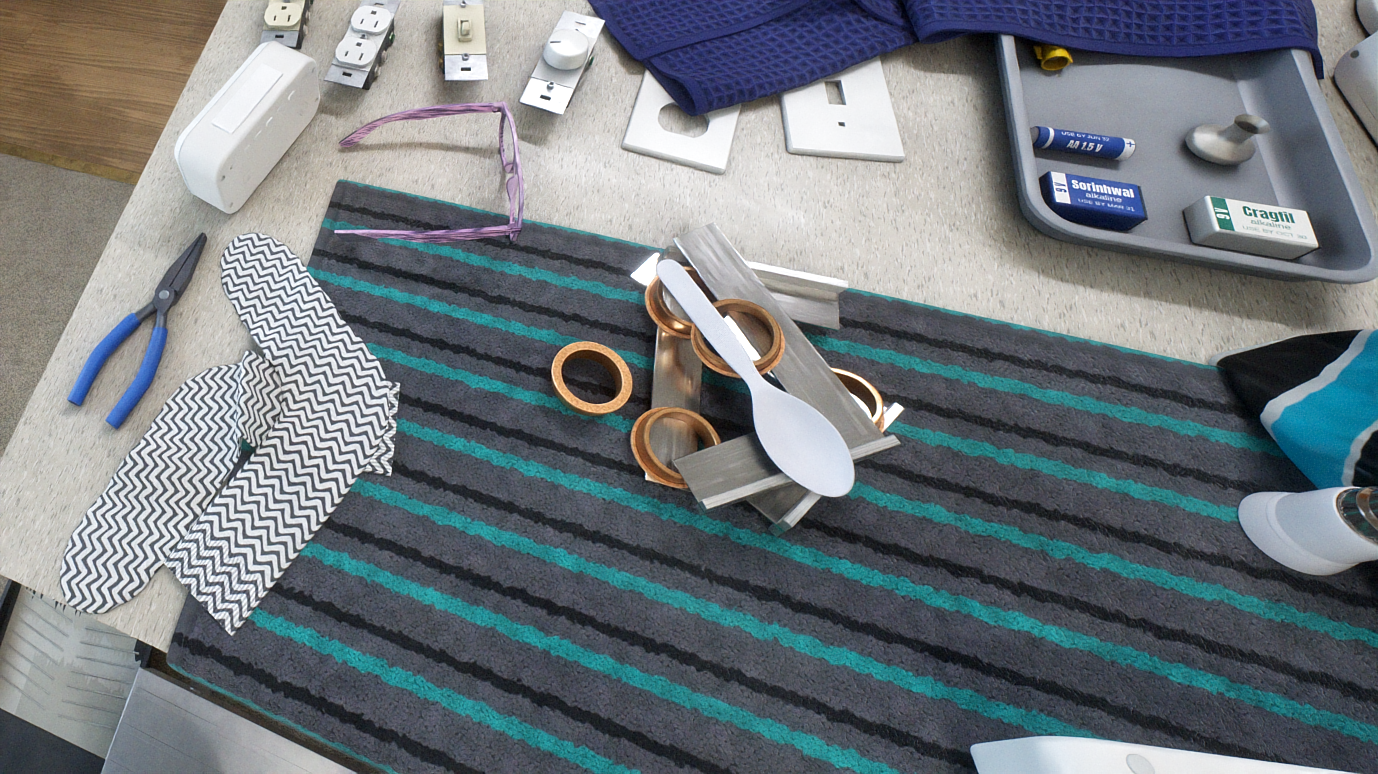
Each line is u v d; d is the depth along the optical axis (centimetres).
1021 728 36.2
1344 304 43.4
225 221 60.5
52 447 53.0
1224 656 36.2
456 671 41.4
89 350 56.5
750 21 60.4
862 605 39.8
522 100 58.5
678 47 59.9
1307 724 34.5
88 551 48.6
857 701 37.8
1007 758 32.9
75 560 48.4
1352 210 43.6
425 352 51.3
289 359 52.1
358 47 63.8
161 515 48.8
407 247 55.8
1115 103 51.8
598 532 43.8
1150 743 35.1
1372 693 34.7
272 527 46.9
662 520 43.5
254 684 42.7
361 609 43.9
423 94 63.7
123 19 210.0
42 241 174.3
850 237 50.7
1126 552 38.9
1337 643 35.8
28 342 160.8
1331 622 36.2
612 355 47.4
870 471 42.9
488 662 41.4
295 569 45.7
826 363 42.5
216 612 44.8
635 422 45.7
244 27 71.8
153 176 64.2
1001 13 54.2
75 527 49.8
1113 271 46.6
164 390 53.8
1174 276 45.8
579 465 45.9
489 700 40.5
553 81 58.4
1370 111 48.0
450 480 46.7
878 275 49.0
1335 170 45.0
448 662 41.7
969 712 36.8
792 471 39.7
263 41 66.9
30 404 55.1
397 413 49.5
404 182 59.4
